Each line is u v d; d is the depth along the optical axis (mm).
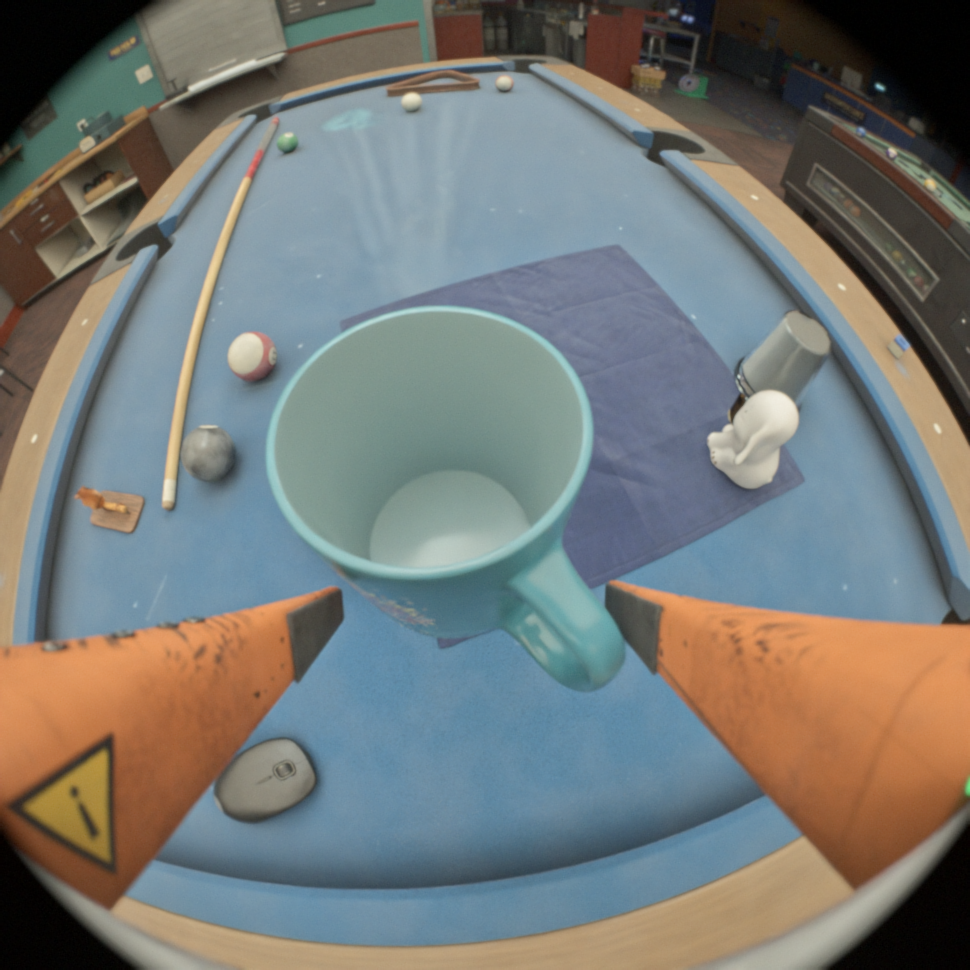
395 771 273
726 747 57
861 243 1321
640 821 245
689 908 177
